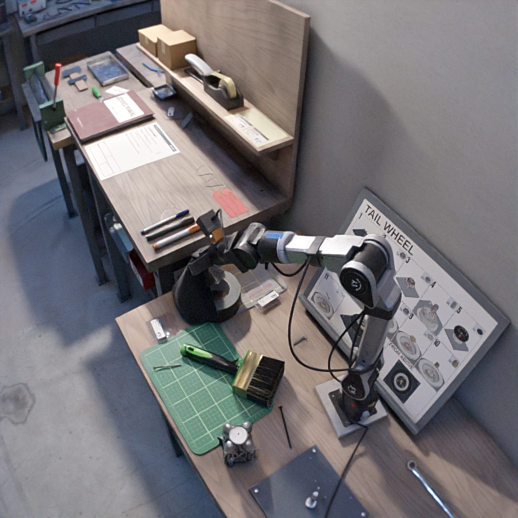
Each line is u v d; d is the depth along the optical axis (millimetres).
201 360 1073
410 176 930
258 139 1163
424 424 950
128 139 1508
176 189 1334
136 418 1886
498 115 683
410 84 828
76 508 1587
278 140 1166
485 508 844
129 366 2056
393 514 854
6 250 2505
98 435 1817
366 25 857
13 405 1862
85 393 1945
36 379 1967
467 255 869
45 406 1881
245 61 1227
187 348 1088
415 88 822
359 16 861
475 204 805
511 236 753
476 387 967
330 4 915
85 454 1752
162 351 1105
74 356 2069
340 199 1177
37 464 1691
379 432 985
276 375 1024
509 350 843
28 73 1954
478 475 902
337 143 1099
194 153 1459
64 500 1602
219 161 1433
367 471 923
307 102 1135
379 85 901
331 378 1078
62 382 1971
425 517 845
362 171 1059
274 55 1101
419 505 865
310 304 1183
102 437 1813
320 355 1120
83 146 1480
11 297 2276
